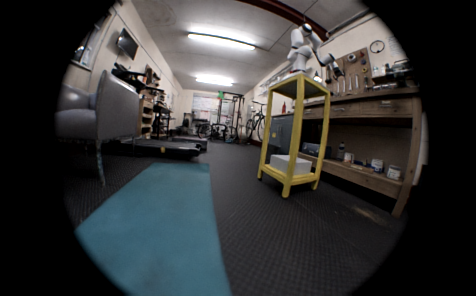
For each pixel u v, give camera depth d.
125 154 1.084
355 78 1.022
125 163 0.881
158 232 0.330
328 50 1.370
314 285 0.176
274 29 1.612
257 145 4.033
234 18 1.455
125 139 1.223
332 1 0.680
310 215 0.548
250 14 1.336
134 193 0.509
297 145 0.687
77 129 0.323
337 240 0.338
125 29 0.857
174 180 0.791
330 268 0.219
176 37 1.894
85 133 0.359
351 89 1.095
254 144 4.298
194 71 3.723
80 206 0.236
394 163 0.624
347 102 0.823
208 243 0.343
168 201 0.539
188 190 0.698
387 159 0.705
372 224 0.364
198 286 0.179
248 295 0.172
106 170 0.637
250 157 2.032
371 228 0.339
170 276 0.185
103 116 0.438
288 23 1.389
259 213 0.572
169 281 0.169
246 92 5.732
